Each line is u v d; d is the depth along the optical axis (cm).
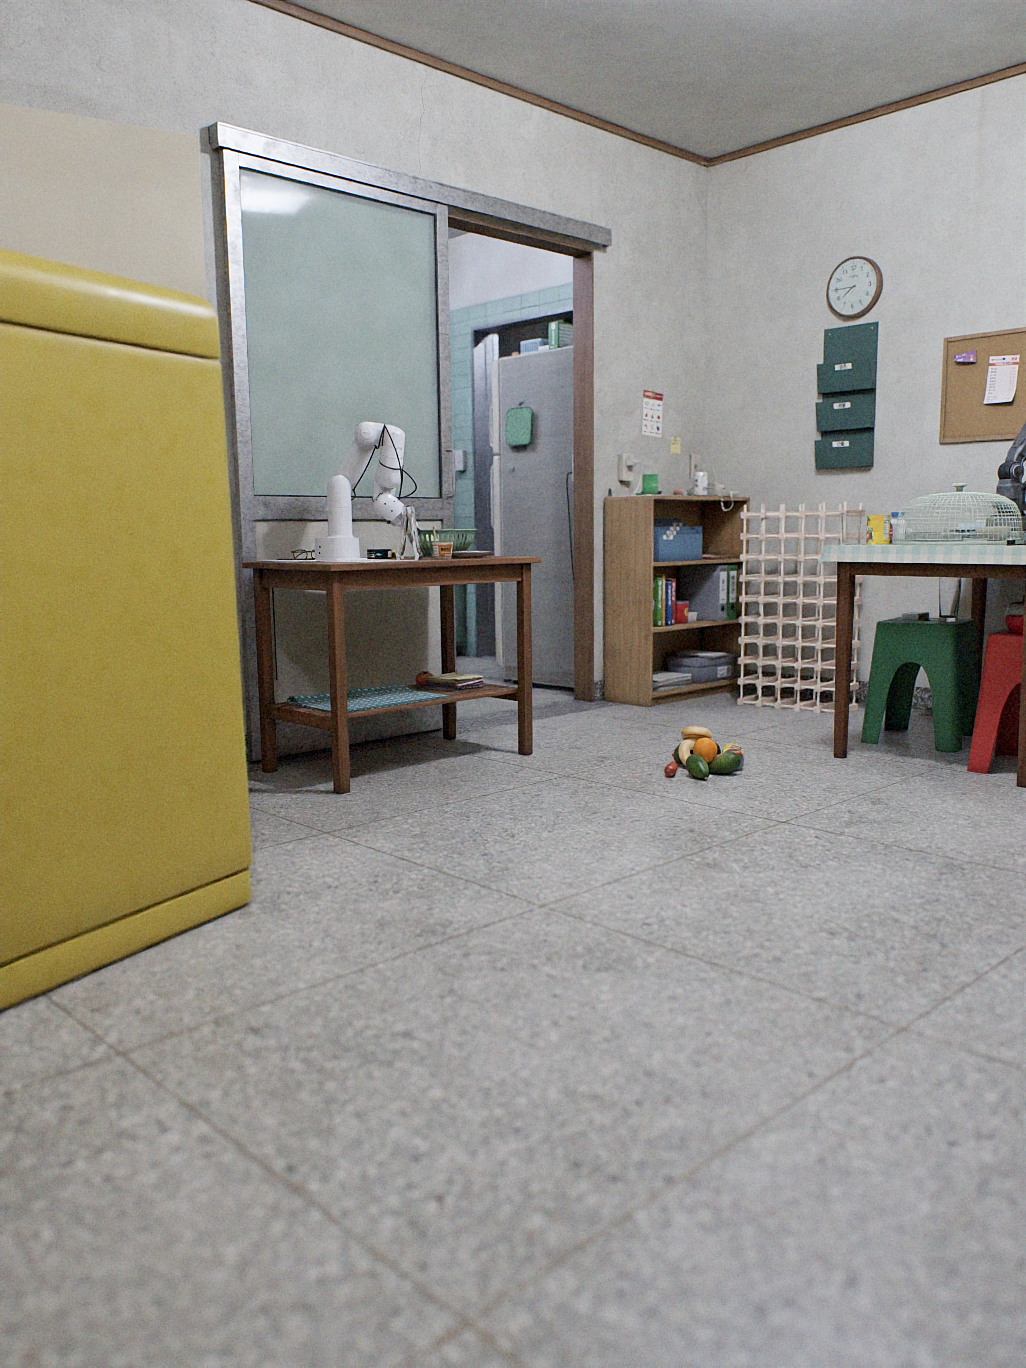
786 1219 130.0
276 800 334.8
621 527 499.3
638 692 502.9
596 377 496.1
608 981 198.7
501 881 255.7
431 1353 109.5
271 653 367.9
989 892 244.4
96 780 202.7
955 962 205.6
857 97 457.9
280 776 367.4
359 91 394.9
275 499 382.2
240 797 236.2
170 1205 134.0
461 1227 129.2
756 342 526.9
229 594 230.6
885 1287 118.3
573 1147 145.6
